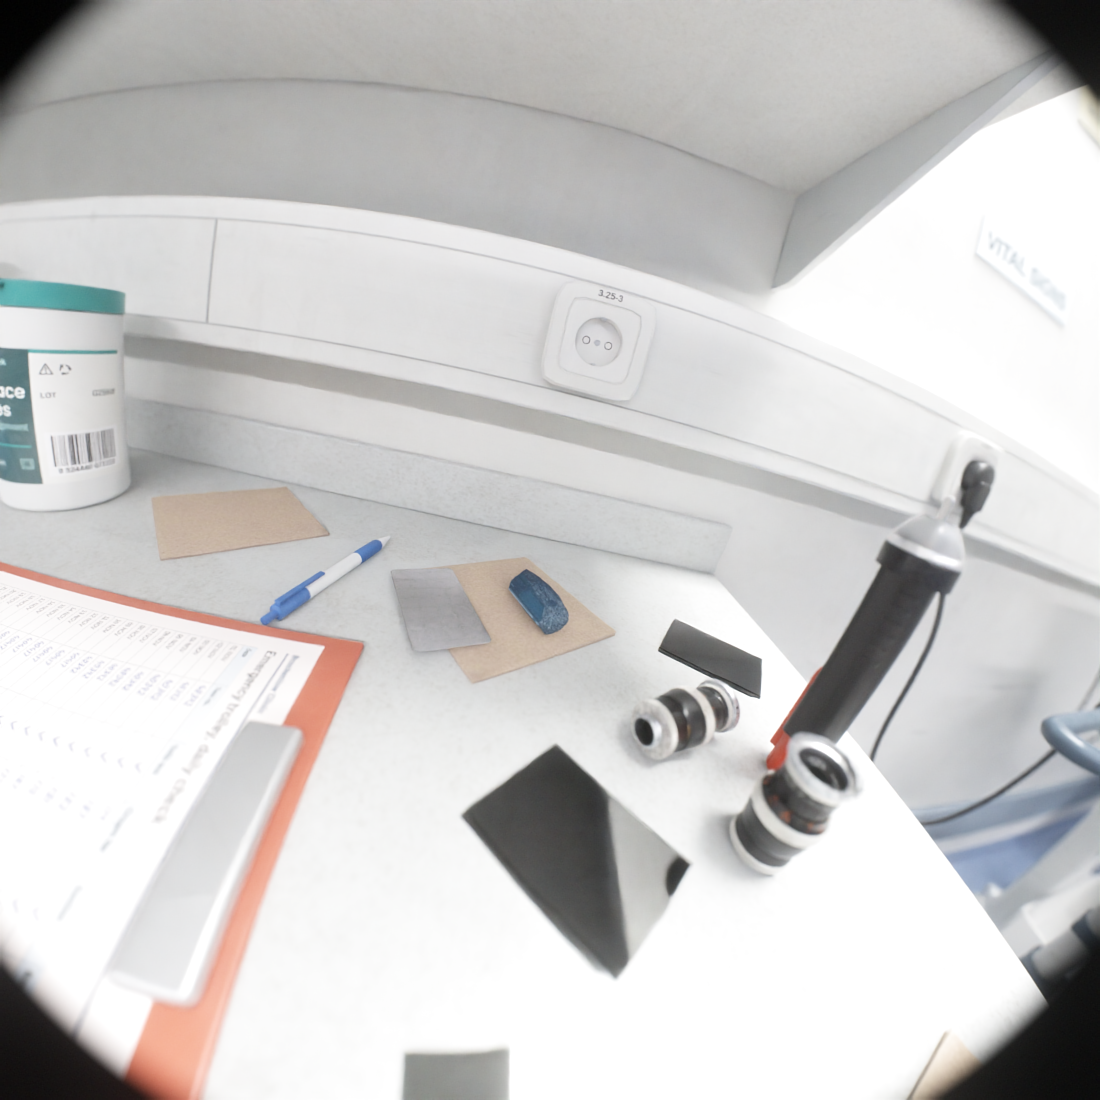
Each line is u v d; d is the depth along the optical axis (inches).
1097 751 6.33
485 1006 3.04
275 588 8.87
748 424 12.98
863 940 3.93
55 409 7.79
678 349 12.10
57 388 7.68
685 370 12.34
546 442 15.54
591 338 11.93
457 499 15.59
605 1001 3.25
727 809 6.06
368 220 10.53
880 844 5.52
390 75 10.10
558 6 6.74
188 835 3.36
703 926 4.18
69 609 5.83
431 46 8.64
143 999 1.99
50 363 7.33
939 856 5.23
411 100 10.96
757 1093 2.33
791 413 12.84
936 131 6.12
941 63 4.78
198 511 11.01
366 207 12.30
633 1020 3.08
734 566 17.68
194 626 6.73
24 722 3.71
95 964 2.03
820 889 4.73
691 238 12.89
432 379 12.33
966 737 24.05
